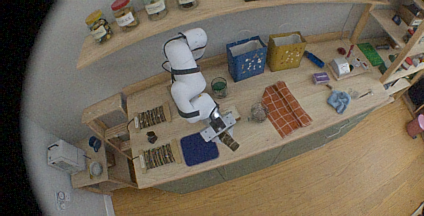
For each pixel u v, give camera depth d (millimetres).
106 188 1476
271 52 1063
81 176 1129
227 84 1117
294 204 1660
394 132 1936
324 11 1035
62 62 657
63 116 964
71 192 1064
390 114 2039
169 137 985
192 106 698
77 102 942
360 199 1640
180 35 647
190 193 1705
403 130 1944
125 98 1136
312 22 1106
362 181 1718
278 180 1759
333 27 1199
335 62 1108
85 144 1242
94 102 1025
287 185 1737
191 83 641
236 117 988
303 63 1187
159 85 1121
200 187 1493
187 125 1013
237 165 1164
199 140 976
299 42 1049
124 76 975
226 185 1742
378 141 1895
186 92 640
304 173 1781
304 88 1108
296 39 1071
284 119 1026
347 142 1901
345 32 1252
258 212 1636
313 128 1005
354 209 1601
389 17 1022
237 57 938
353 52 1251
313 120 1024
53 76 681
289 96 1066
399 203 1569
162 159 918
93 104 1027
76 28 567
